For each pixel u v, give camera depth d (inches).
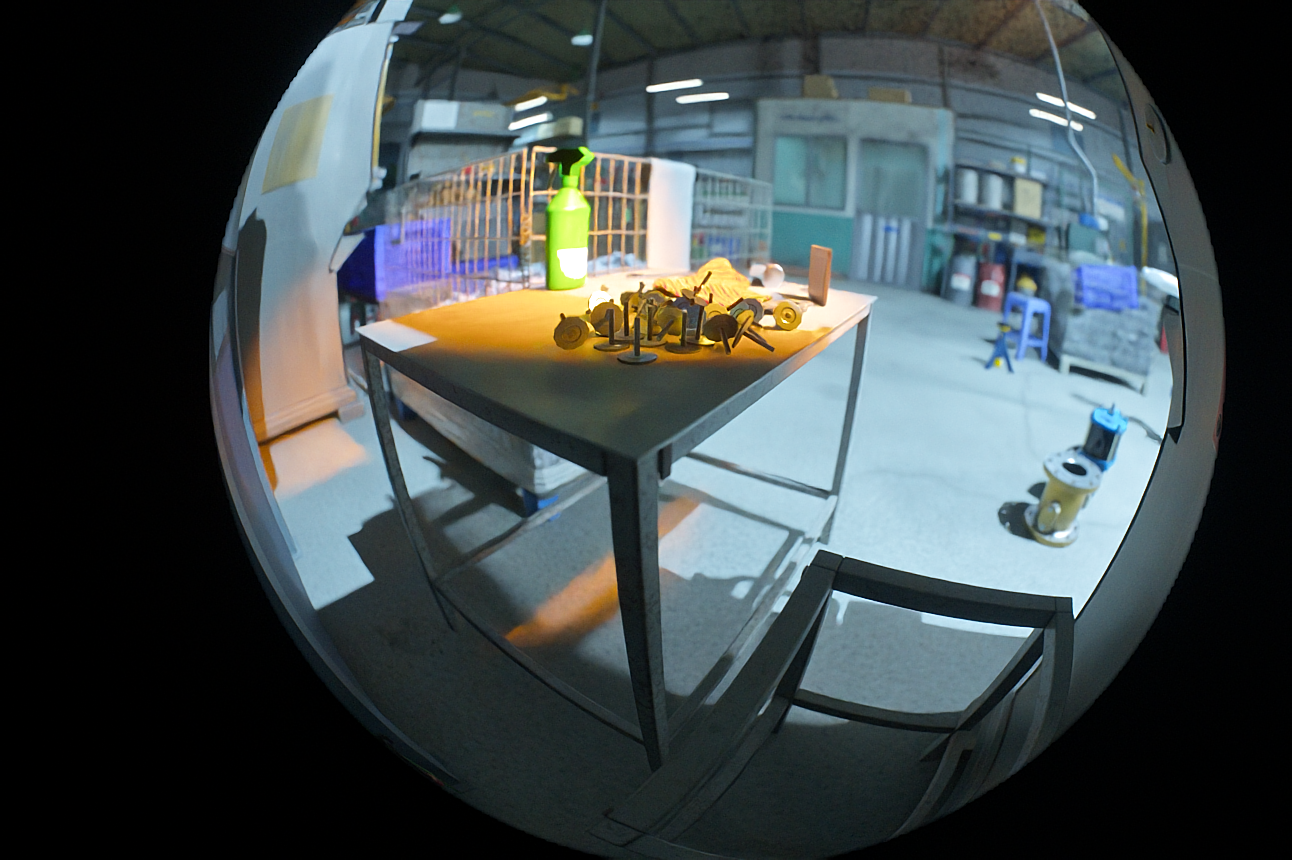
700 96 345.96
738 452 60.77
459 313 23.63
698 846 11.36
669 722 18.21
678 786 7.53
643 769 18.46
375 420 21.25
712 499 50.03
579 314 24.16
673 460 12.34
